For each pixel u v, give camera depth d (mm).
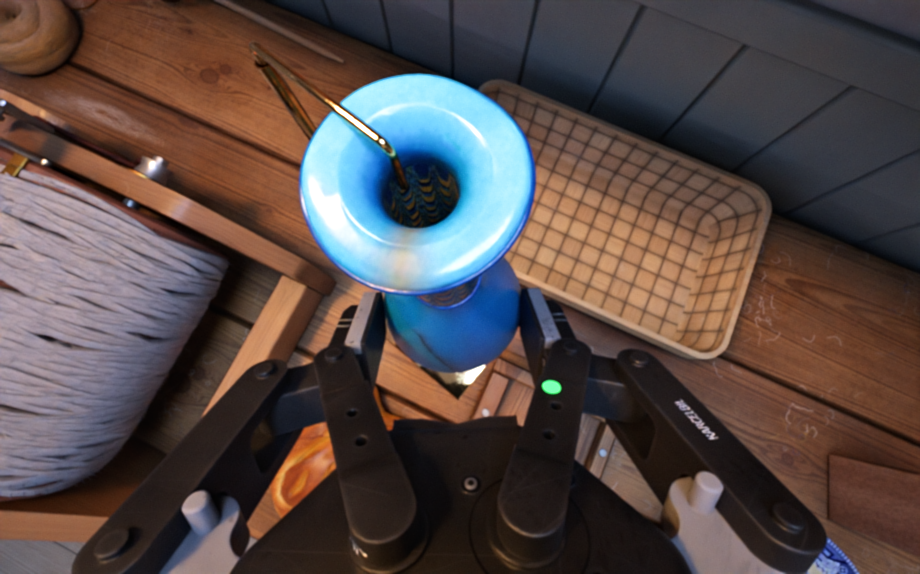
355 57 543
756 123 412
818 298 482
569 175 508
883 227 465
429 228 59
